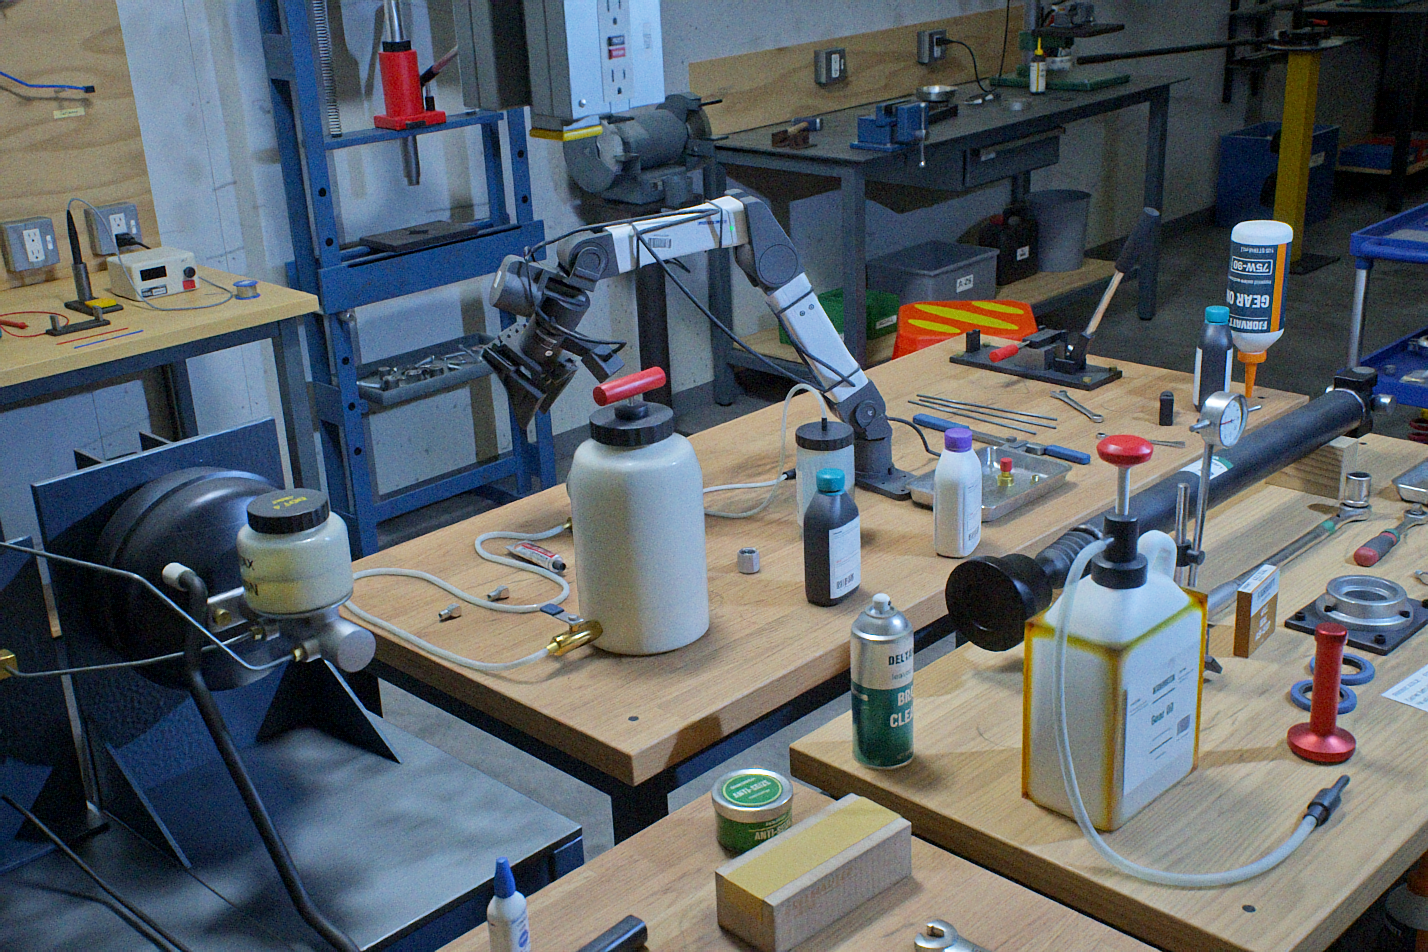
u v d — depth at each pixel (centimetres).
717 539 219.9
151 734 175.5
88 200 387.8
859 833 152.1
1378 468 246.6
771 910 142.8
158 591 145.4
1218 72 744.8
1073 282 602.9
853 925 148.6
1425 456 250.3
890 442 235.4
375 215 445.8
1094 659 154.7
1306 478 238.3
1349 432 244.2
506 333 220.6
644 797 176.1
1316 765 170.7
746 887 145.0
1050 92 579.0
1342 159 789.0
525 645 192.9
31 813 168.5
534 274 211.4
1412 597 206.0
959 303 501.8
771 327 570.5
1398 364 403.4
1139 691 156.8
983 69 619.9
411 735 184.4
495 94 138.3
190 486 163.7
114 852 165.7
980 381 278.6
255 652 166.9
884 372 285.8
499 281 211.8
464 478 456.3
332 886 158.1
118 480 166.2
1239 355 261.5
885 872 152.5
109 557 160.6
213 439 172.6
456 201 463.7
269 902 156.3
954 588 188.9
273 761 180.6
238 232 418.4
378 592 209.0
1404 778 167.9
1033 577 186.6
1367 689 185.0
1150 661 157.1
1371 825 160.4
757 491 235.7
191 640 153.9
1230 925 146.8
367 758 180.2
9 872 163.6
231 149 412.1
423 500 447.9
